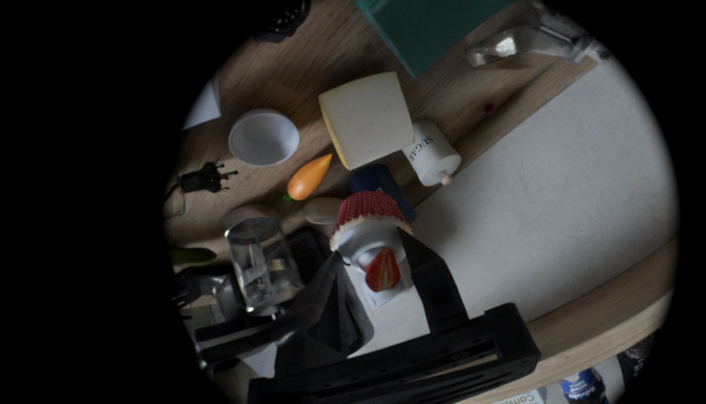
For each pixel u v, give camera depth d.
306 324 0.120
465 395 0.108
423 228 0.628
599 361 0.282
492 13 0.207
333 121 0.259
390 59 0.280
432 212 0.616
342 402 0.078
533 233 0.505
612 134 0.429
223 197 0.322
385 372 0.102
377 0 0.159
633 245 0.414
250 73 0.203
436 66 0.327
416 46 0.207
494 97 0.473
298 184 0.353
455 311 0.103
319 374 0.101
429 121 0.426
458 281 0.583
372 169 0.454
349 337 0.450
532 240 0.506
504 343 0.089
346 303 0.468
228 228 0.347
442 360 0.113
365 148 0.287
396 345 0.104
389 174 0.474
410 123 0.299
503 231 0.534
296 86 0.247
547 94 0.469
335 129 0.263
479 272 0.559
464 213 0.576
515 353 0.083
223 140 0.248
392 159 0.486
